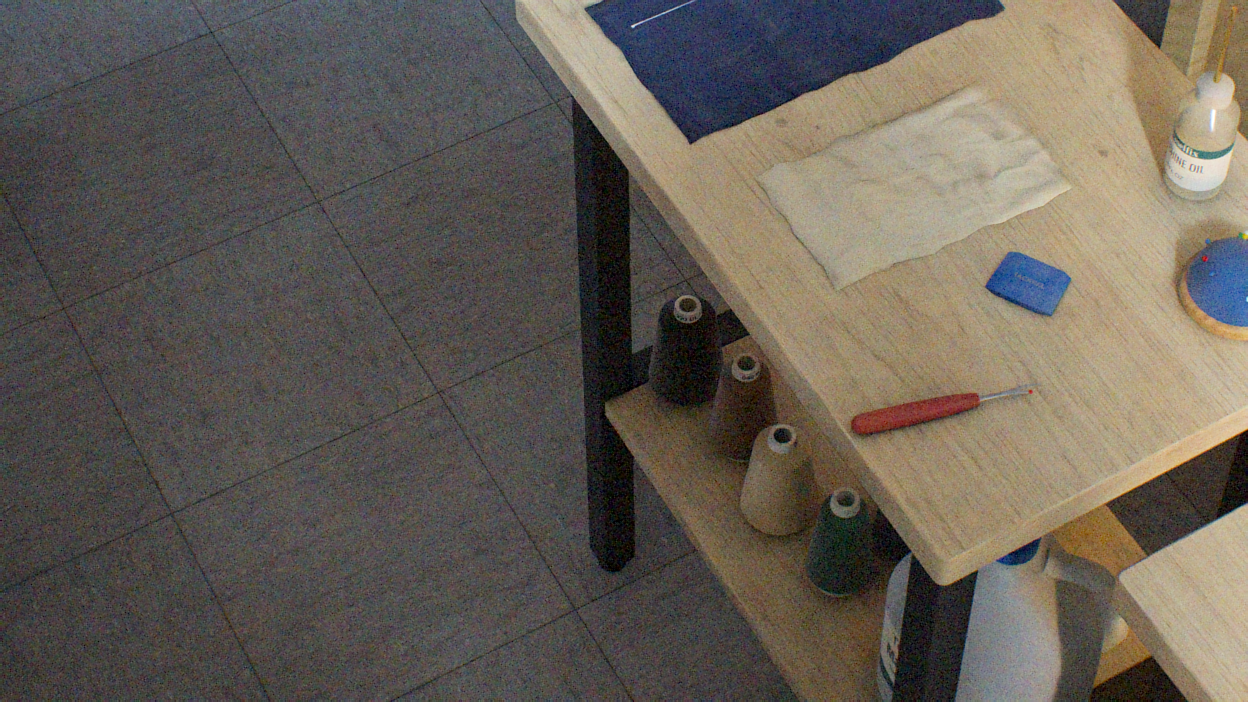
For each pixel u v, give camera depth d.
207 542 2.535
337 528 2.546
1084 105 1.866
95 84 2.943
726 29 1.911
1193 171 1.779
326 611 2.483
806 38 1.906
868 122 1.854
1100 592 1.906
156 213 2.815
